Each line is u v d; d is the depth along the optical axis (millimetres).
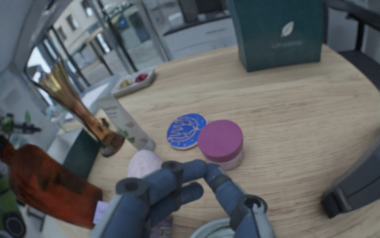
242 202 69
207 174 109
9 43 1003
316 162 141
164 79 473
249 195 75
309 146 161
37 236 695
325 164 132
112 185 223
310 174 135
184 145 234
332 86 212
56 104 1975
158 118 325
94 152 294
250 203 67
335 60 264
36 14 1049
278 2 208
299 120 198
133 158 184
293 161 158
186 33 1155
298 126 191
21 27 1069
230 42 1166
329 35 681
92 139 297
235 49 482
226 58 444
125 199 51
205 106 302
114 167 255
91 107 508
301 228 95
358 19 312
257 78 315
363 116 135
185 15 1285
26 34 1275
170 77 469
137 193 58
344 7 270
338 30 614
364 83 171
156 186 70
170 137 257
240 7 233
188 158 223
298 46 269
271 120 220
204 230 122
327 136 156
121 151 284
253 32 268
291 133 188
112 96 170
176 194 91
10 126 189
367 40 683
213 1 1367
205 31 1123
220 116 267
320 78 242
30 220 921
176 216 159
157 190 69
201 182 186
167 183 76
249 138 212
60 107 2022
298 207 115
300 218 104
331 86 214
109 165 264
